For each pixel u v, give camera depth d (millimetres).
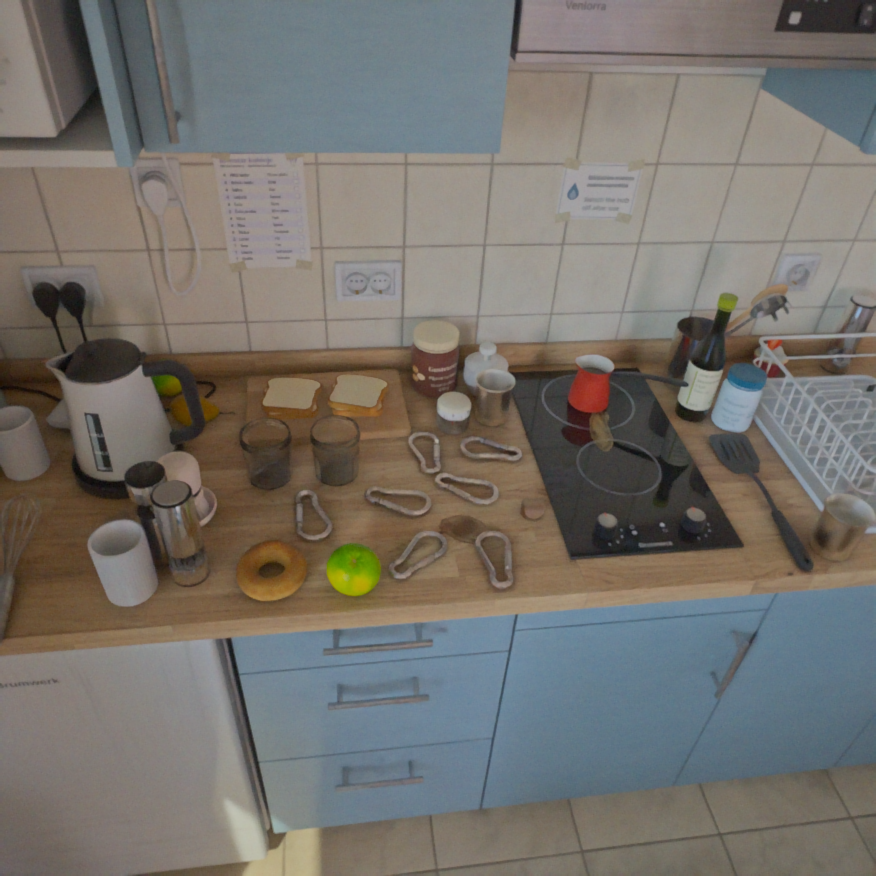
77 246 1291
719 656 1348
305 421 1357
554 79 1217
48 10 817
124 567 994
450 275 1423
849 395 1532
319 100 892
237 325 1432
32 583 1069
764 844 1703
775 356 1398
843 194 1423
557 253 1423
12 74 782
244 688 1214
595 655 1291
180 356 1443
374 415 1375
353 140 928
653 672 1354
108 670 1089
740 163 1356
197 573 1067
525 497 1256
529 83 1216
